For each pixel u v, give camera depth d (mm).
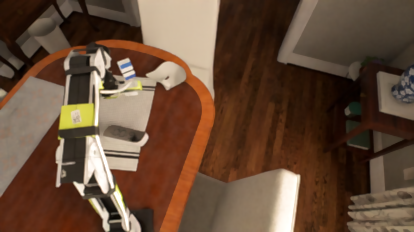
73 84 489
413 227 1007
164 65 1089
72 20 2365
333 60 1939
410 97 1143
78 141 451
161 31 1317
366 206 1350
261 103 1912
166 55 1153
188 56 1408
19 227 772
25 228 771
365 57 1811
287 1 2573
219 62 2117
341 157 1696
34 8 1611
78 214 795
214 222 997
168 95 1038
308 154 1704
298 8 1683
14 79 1992
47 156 893
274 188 649
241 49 2201
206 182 1120
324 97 1952
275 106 1900
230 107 1888
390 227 1131
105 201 613
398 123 1167
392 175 1428
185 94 1042
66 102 474
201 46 1337
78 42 2215
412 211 1047
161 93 1043
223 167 1648
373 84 1286
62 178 427
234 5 2519
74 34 2267
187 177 864
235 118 1840
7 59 1917
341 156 1700
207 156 1686
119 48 1172
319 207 1525
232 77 2037
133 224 679
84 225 779
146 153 906
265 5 2530
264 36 2293
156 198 826
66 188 836
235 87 1985
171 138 938
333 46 1819
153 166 882
